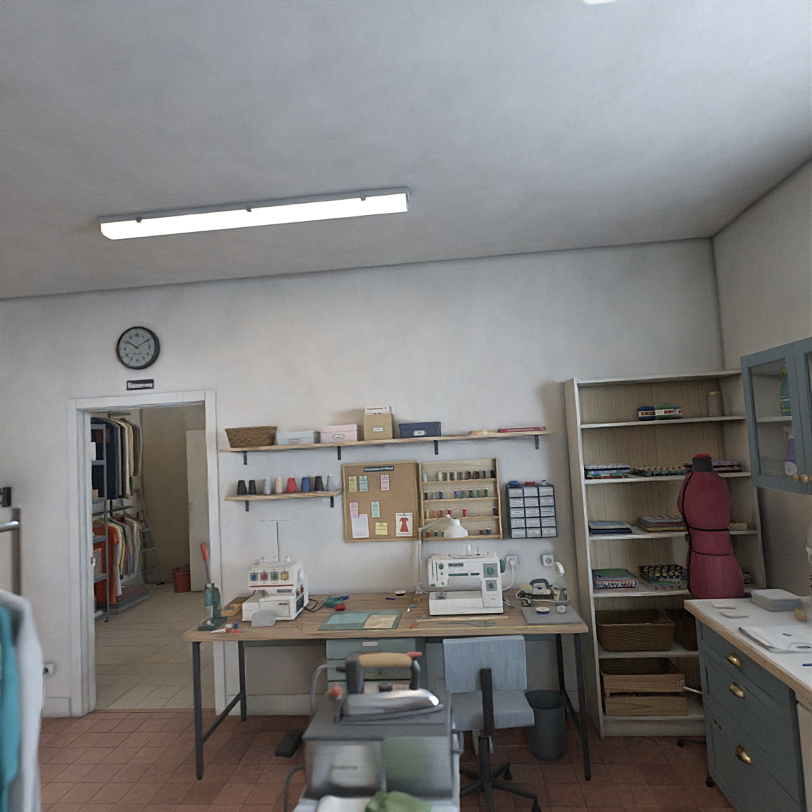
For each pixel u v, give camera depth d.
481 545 3.433
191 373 3.684
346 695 1.375
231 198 2.506
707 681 2.459
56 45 1.521
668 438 3.334
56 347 3.791
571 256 3.482
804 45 1.694
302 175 2.330
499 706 2.430
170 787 2.792
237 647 3.546
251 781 2.804
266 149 2.111
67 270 3.338
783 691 1.854
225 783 2.803
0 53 1.539
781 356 2.257
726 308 3.280
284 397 3.612
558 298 3.475
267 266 3.474
